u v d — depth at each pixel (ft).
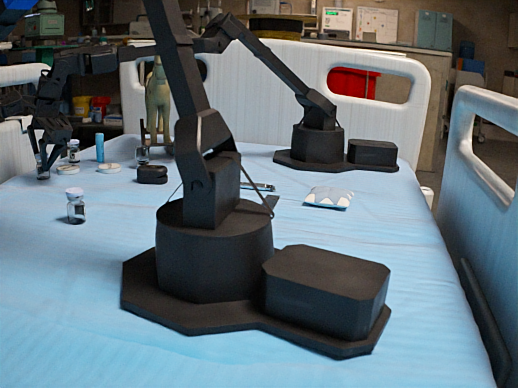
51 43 9.481
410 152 3.996
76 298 1.467
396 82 11.319
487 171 2.155
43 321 1.295
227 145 1.649
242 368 1.194
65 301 1.440
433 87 11.136
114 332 1.289
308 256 1.479
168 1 1.378
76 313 1.371
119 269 1.681
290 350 1.282
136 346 1.236
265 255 1.515
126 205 2.393
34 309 1.356
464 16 22.875
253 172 3.125
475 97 2.240
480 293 1.775
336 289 1.274
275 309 1.368
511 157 14.585
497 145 16.729
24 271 1.589
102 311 1.404
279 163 3.362
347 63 3.898
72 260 1.720
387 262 1.866
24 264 1.640
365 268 1.407
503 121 1.759
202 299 1.423
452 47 23.553
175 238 1.411
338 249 1.967
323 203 2.466
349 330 1.255
